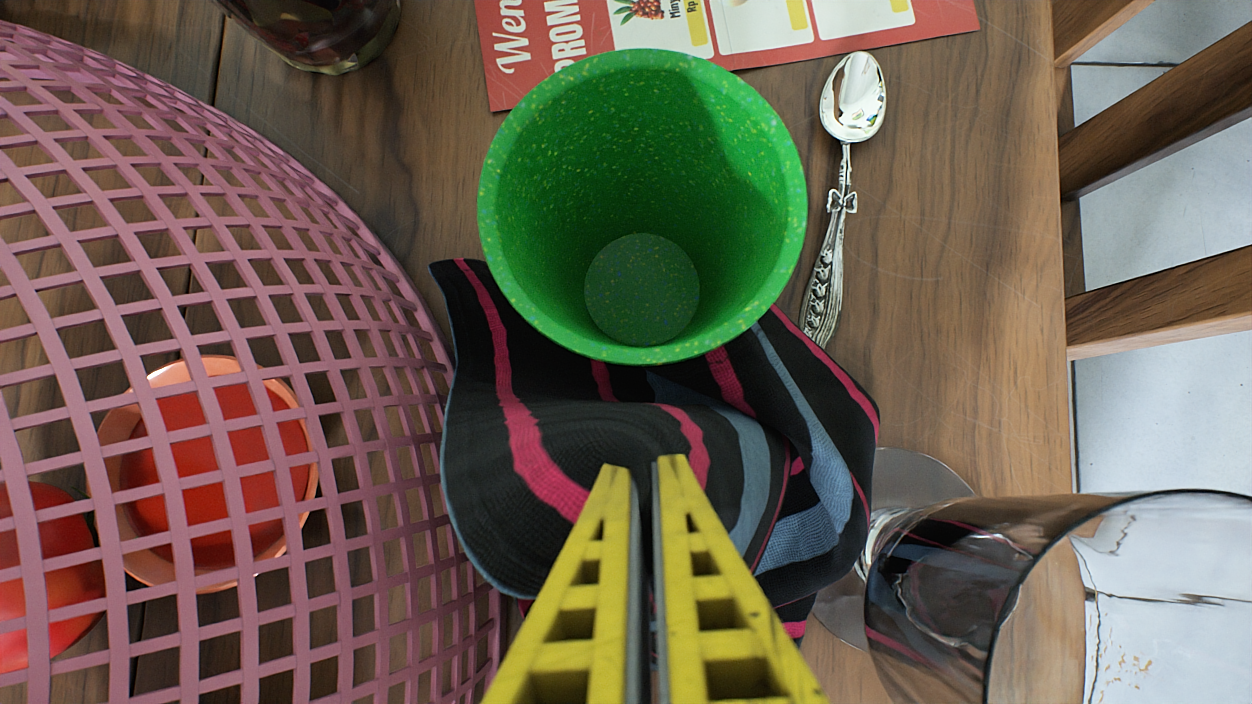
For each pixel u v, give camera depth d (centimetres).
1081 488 98.6
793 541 25.3
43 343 15.1
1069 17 42.6
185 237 18.3
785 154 17.6
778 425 19.6
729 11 29.3
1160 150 35.8
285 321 28.2
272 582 26.7
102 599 14.2
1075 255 42.7
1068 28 42.6
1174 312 31.8
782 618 25.4
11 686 26.5
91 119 29.7
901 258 27.8
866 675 25.6
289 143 29.3
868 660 25.7
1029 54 28.8
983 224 27.9
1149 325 33.1
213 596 26.7
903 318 27.4
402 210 28.7
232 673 15.5
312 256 21.5
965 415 26.8
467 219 28.6
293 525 17.1
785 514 25.5
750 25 29.2
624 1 29.6
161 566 24.7
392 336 23.0
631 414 13.6
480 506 11.6
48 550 21.9
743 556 15.4
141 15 30.3
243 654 15.7
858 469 24.0
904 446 26.7
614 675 6.0
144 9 30.4
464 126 29.1
